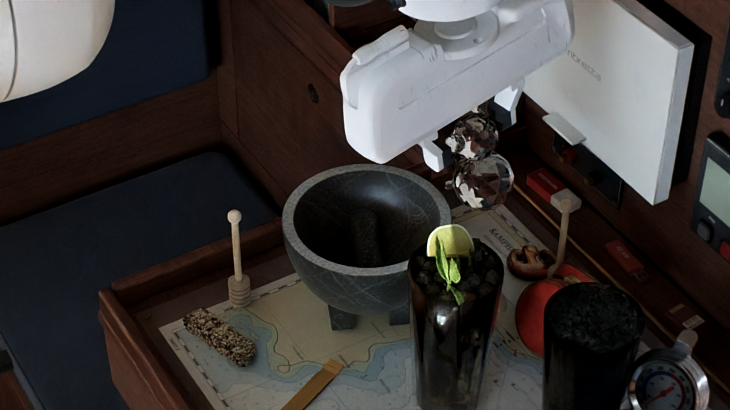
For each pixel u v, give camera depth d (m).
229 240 1.408
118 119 2.030
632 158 1.308
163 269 1.380
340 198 1.368
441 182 1.513
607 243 1.429
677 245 1.370
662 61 1.220
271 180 2.024
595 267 1.418
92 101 1.928
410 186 1.352
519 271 1.396
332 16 1.705
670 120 1.245
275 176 2.005
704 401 1.215
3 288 1.893
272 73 1.890
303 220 1.341
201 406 1.287
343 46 1.681
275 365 1.323
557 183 1.491
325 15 1.767
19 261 1.928
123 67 1.923
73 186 2.057
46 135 1.981
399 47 1.054
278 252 1.436
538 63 1.131
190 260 1.390
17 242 1.957
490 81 1.108
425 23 1.093
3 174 1.980
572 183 1.499
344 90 1.045
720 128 1.254
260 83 1.938
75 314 1.848
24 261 1.927
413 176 1.353
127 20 1.883
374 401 1.289
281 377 1.311
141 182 2.054
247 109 2.012
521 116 1.542
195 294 1.393
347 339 1.346
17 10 0.778
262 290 1.396
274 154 1.980
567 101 1.370
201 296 1.391
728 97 1.182
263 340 1.346
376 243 1.325
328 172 1.359
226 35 1.988
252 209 2.007
